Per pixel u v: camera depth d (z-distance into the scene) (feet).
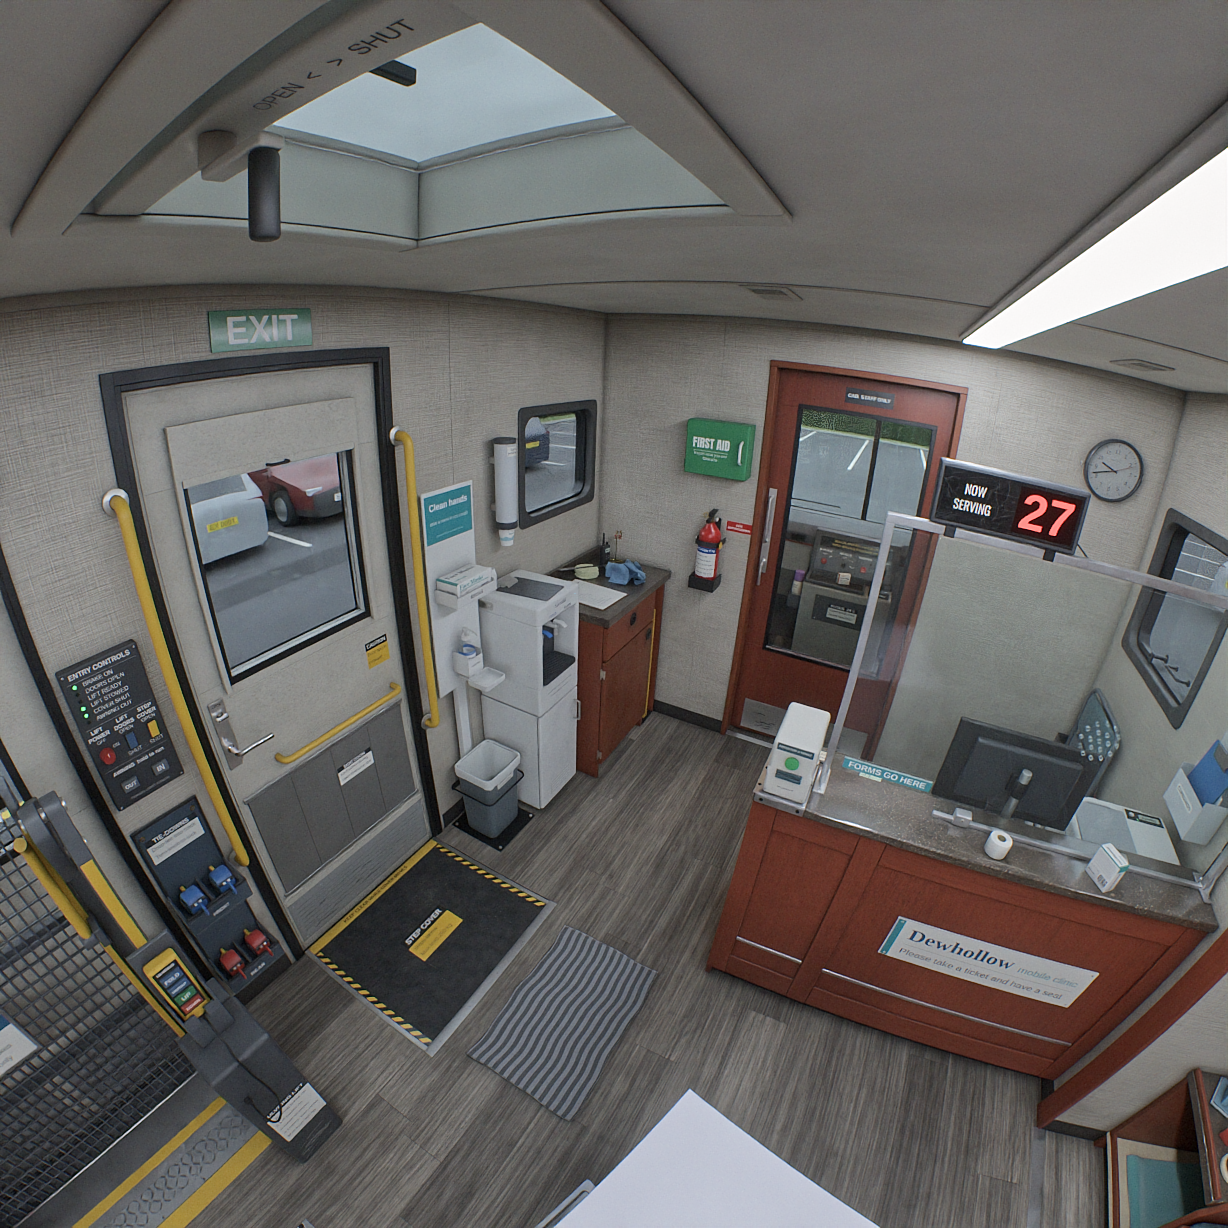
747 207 1.906
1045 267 1.884
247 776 4.959
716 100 1.109
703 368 8.190
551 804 8.642
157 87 0.727
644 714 10.729
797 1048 5.082
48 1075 2.754
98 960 3.629
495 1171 3.922
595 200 2.309
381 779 6.718
